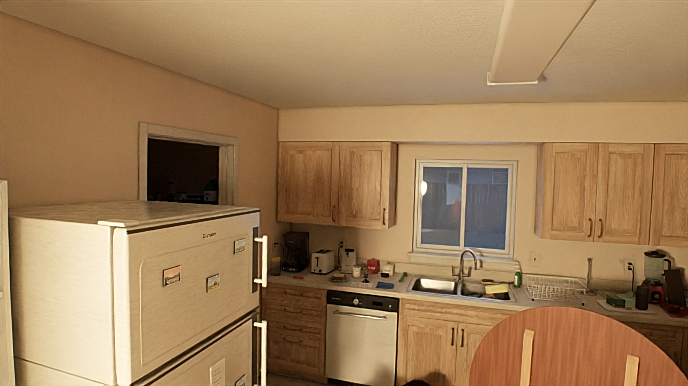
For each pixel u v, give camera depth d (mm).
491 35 1605
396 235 3695
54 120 1641
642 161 2786
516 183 3422
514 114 3046
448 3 1318
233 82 2607
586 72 2093
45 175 1613
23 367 1229
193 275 1353
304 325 3343
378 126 3379
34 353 1209
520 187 3353
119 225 1075
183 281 1303
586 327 1829
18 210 1382
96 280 1109
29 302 1206
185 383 1323
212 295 1461
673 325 2497
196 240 1363
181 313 1297
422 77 2352
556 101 2925
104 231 1093
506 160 3441
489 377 2152
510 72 1889
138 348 1120
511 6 1155
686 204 2706
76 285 1135
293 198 3642
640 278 3090
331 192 3526
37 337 1200
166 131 2280
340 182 3498
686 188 2703
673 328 2518
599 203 2882
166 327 1230
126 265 1077
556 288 3080
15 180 1496
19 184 1511
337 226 3870
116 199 1973
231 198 2992
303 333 3349
